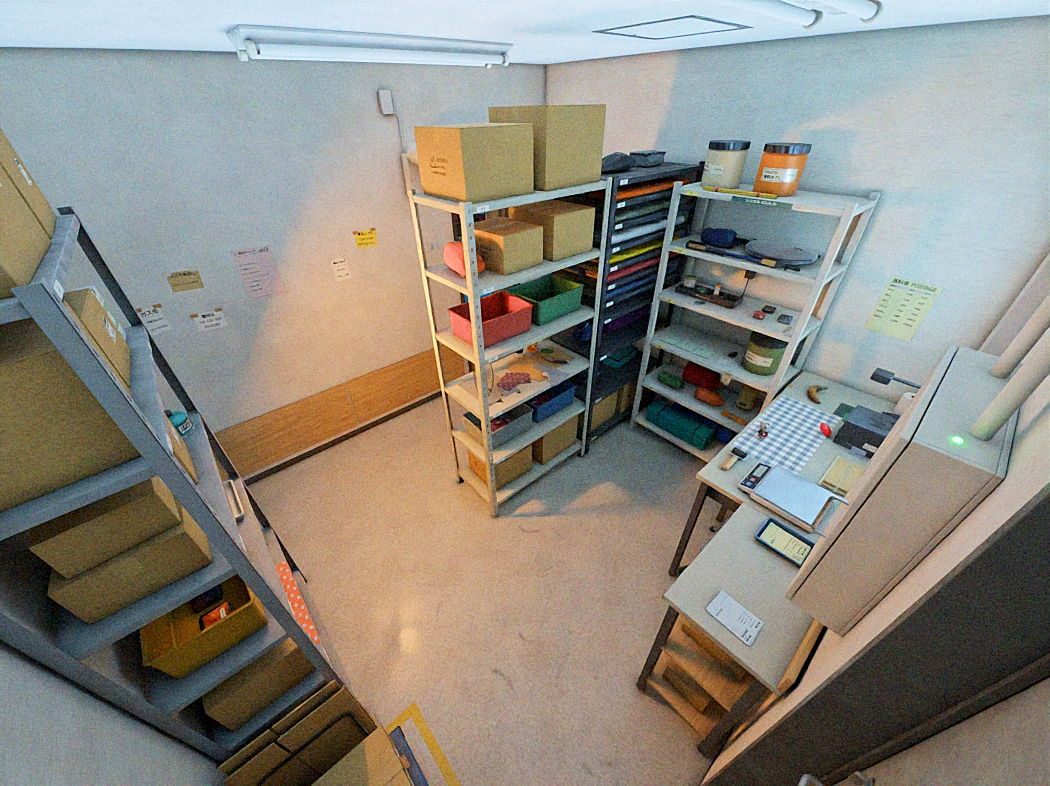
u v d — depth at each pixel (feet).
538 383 8.021
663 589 7.437
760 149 7.349
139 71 5.795
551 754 5.559
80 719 2.855
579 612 7.135
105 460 2.610
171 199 6.637
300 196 7.830
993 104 5.176
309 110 7.324
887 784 2.368
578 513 8.869
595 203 7.066
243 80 6.571
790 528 5.131
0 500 2.340
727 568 4.800
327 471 10.054
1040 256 5.389
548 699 6.087
